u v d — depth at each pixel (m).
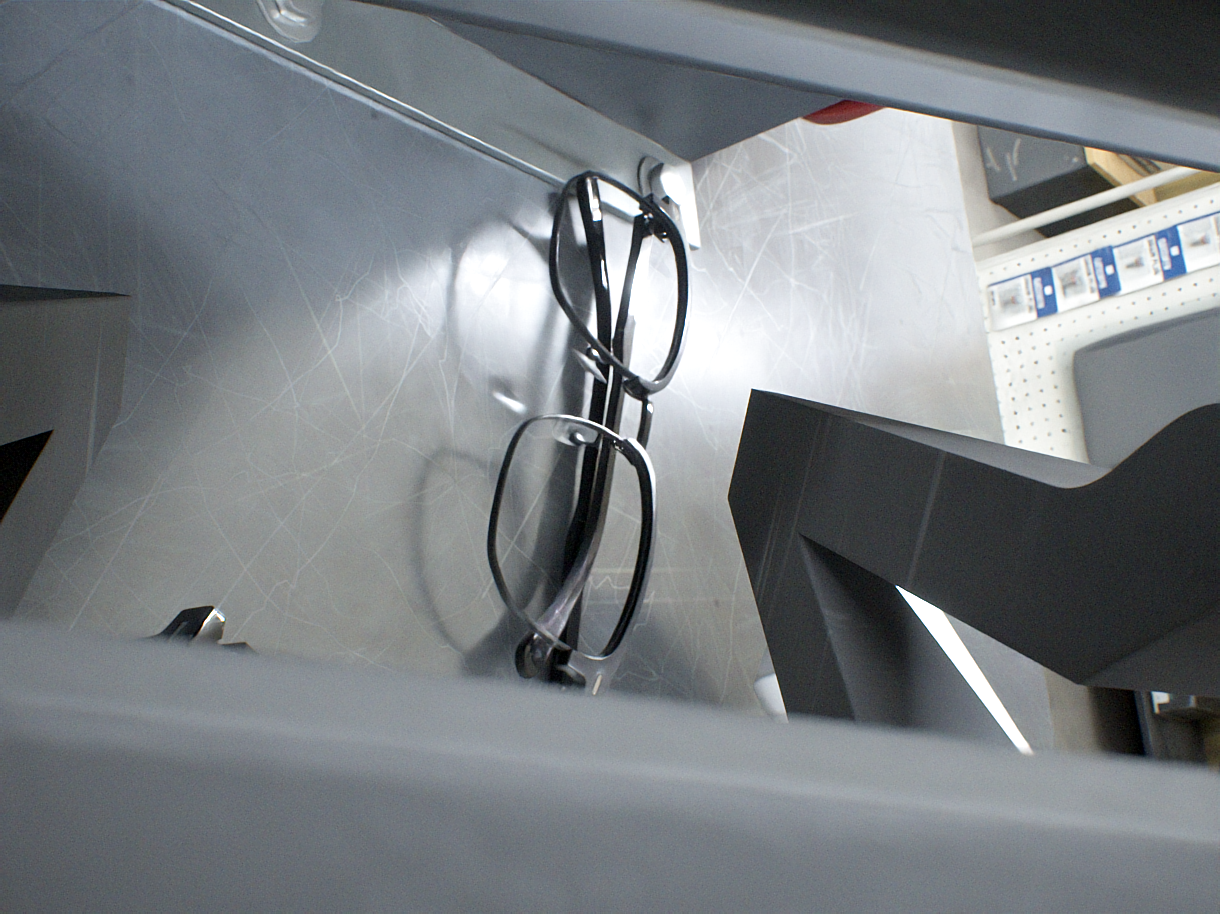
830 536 0.120
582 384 0.416
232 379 0.319
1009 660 0.591
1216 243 2.631
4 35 0.295
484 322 0.389
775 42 0.095
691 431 0.453
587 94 0.438
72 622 0.277
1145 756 3.633
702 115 0.456
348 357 0.348
